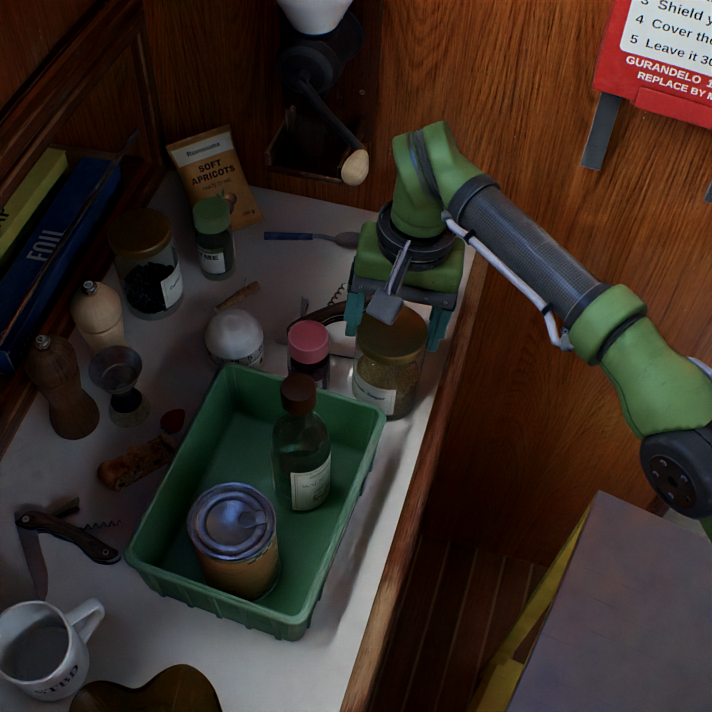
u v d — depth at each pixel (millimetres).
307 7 727
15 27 718
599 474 1422
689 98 730
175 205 1081
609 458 1373
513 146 915
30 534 837
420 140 637
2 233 974
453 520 1733
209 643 793
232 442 898
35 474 884
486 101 875
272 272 1021
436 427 863
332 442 894
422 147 635
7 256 1000
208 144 1011
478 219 622
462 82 863
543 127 879
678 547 940
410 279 747
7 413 866
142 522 762
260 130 1012
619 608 905
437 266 734
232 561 713
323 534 844
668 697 852
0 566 831
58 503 867
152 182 1042
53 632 781
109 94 1027
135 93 961
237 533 730
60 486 877
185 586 735
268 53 906
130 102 1030
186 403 927
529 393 1296
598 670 870
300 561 830
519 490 1551
